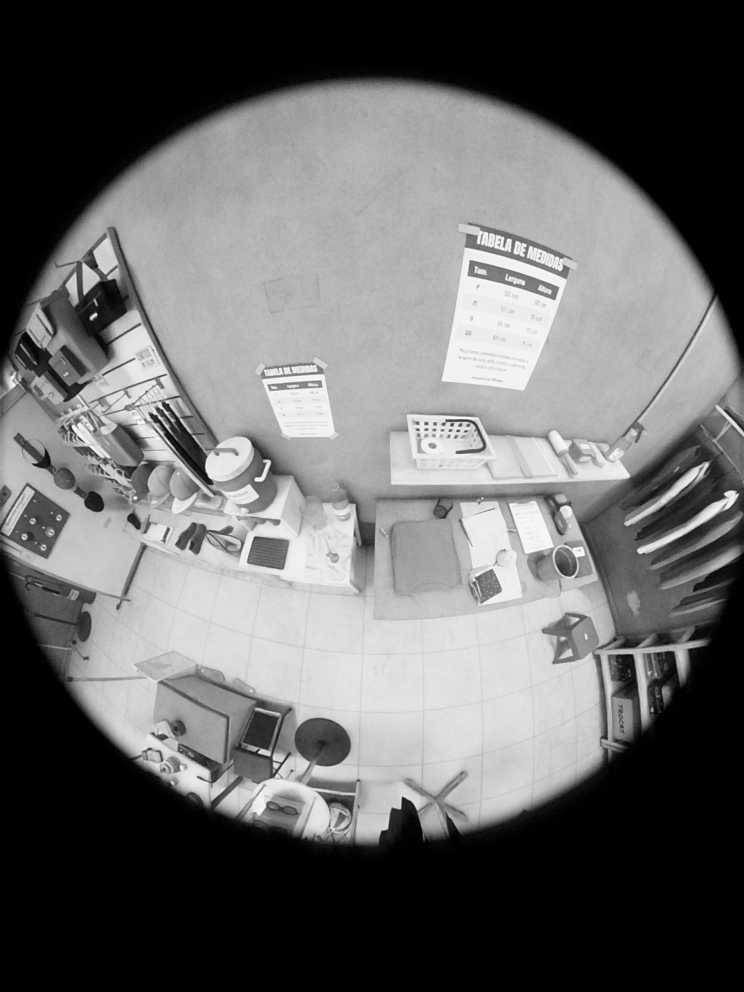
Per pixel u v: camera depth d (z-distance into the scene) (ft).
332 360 1.770
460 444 2.258
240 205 0.699
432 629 4.120
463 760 1.783
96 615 2.795
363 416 2.277
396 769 1.802
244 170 0.500
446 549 2.866
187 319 1.303
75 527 2.374
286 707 2.774
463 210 0.778
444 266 1.117
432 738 2.300
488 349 1.589
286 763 1.757
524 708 2.387
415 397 2.062
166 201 0.472
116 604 3.363
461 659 3.551
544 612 3.952
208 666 3.091
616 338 1.168
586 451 1.943
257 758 1.347
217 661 3.240
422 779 1.560
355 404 2.154
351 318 1.474
